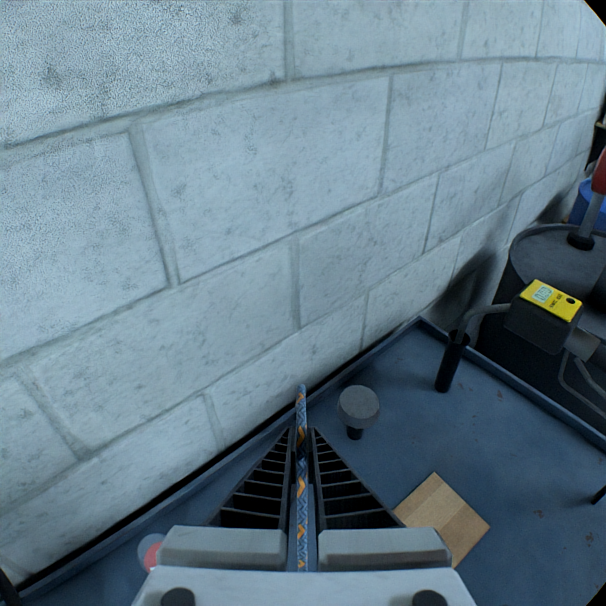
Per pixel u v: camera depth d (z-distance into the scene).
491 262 1.261
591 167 1.764
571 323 0.482
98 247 0.382
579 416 0.804
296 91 0.445
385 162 0.622
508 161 0.965
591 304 0.786
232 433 0.711
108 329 0.435
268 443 0.703
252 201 0.482
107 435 0.510
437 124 0.667
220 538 0.080
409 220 0.761
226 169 0.435
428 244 0.871
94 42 0.290
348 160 0.561
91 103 0.313
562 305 0.503
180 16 0.323
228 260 0.503
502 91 0.769
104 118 0.327
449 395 0.765
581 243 0.957
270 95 0.426
